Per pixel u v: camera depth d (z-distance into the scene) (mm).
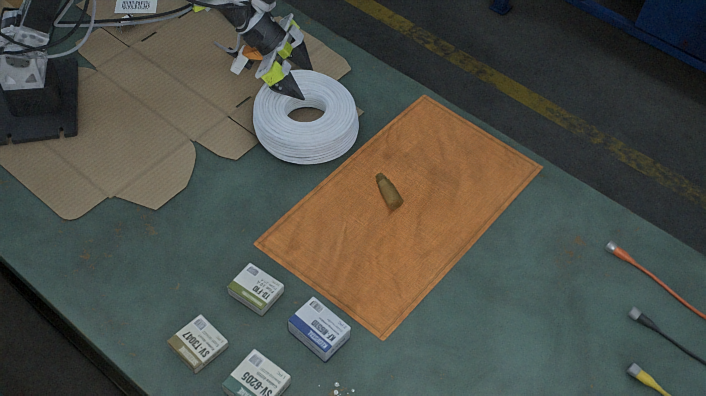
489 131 1270
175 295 1052
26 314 1966
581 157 2394
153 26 1383
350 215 1149
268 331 1025
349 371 996
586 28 2780
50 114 1227
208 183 1174
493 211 1167
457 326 1044
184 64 1327
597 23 2801
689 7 2313
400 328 1038
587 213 1175
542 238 1142
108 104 1260
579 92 2573
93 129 1225
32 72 1155
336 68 1340
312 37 1387
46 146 1199
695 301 1088
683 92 2599
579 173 2353
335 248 1111
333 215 1147
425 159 1224
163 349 1002
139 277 1066
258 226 1129
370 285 1075
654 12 2401
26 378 1861
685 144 2451
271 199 1161
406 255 1109
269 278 1050
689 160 2410
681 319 1069
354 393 978
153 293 1052
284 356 1004
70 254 1083
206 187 1169
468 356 1018
